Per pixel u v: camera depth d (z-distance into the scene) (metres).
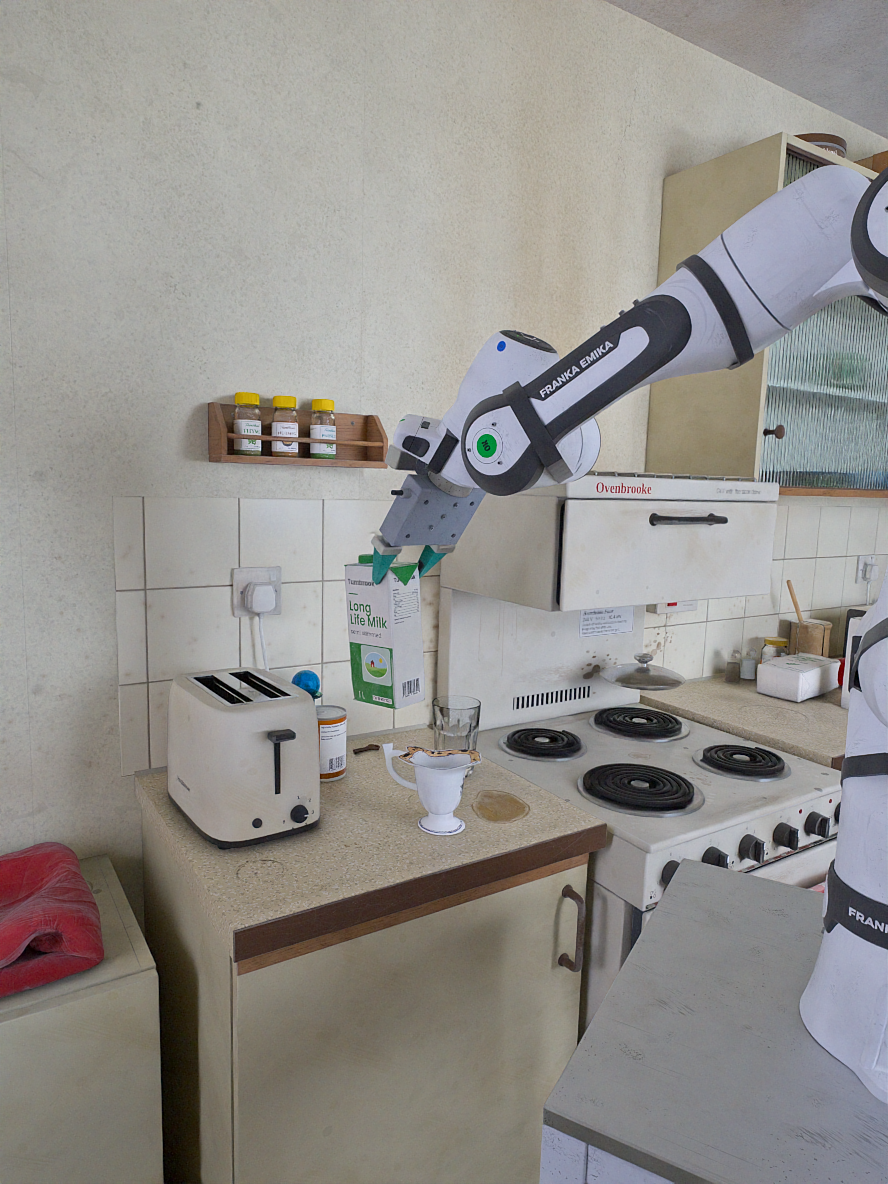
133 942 1.051
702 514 1.416
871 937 0.634
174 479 1.276
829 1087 0.620
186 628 1.312
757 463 1.608
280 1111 0.960
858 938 0.647
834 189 0.636
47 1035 0.924
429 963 1.057
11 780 1.204
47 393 1.161
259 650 1.387
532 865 1.095
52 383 1.163
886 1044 0.625
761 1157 0.553
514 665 1.645
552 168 1.598
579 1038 1.278
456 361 1.536
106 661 1.256
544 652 1.686
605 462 1.785
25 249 1.122
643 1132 0.571
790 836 1.288
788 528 2.182
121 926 1.087
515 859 1.076
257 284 1.307
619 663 1.816
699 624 2.030
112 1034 0.966
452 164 1.474
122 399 1.218
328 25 1.313
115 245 1.184
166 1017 1.231
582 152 1.634
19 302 1.126
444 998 1.080
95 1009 0.950
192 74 1.210
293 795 1.075
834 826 1.403
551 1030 1.206
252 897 0.932
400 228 1.433
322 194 1.346
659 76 1.720
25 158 1.107
